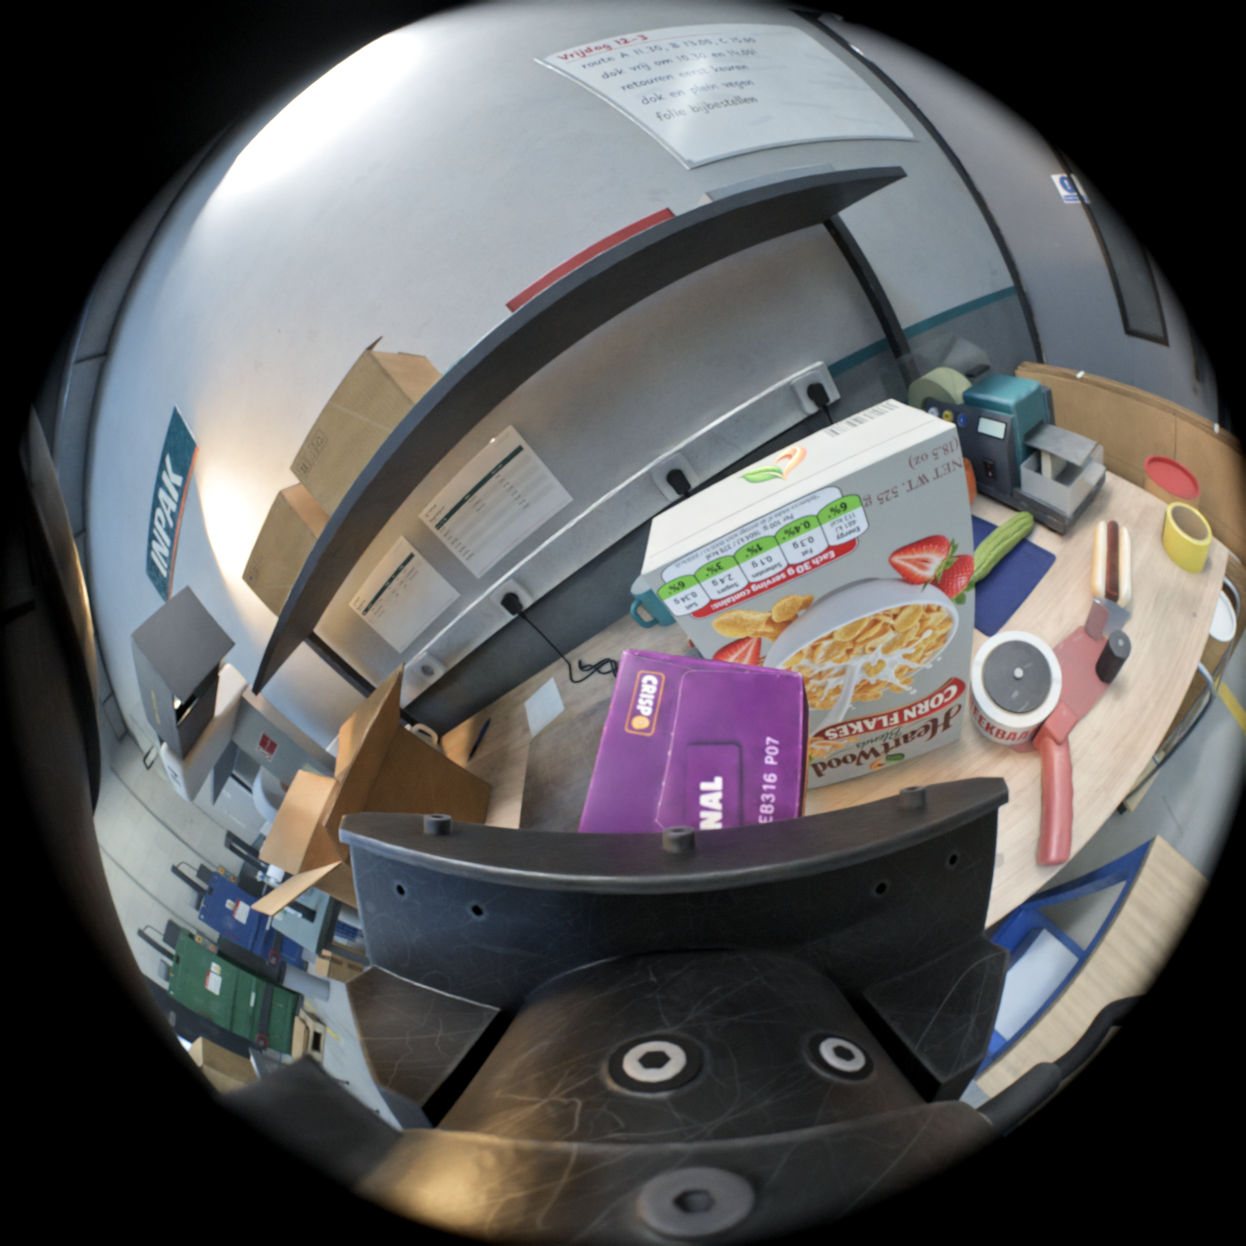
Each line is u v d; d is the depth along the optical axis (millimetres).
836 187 199
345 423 378
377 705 673
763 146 282
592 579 851
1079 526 232
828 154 264
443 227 380
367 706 709
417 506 713
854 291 496
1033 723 174
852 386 627
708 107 213
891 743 270
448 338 530
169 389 314
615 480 732
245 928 1384
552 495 736
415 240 383
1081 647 179
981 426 322
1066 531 241
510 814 605
